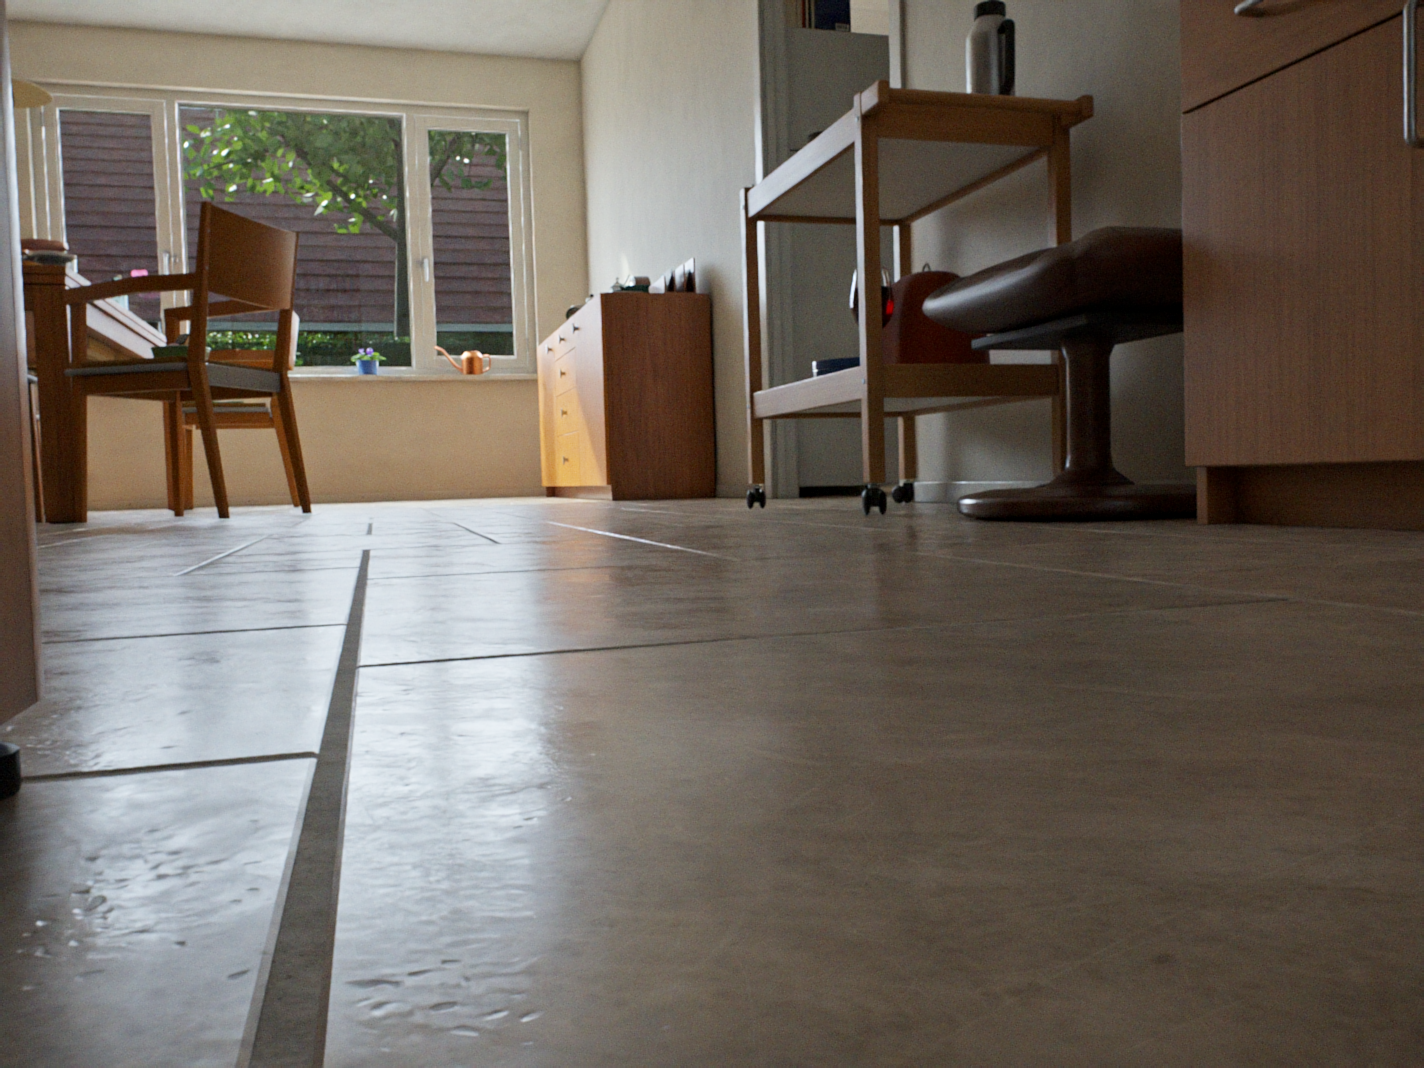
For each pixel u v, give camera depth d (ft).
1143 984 0.552
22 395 1.022
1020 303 5.335
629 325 14.614
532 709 1.269
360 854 0.785
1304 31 4.004
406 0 19.999
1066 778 0.922
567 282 23.212
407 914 0.672
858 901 0.671
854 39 13.273
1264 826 0.785
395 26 21.110
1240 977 0.557
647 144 17.976
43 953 0.629
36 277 11.120
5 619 0.949
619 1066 0.490
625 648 1.730
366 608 2.394
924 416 9.328
